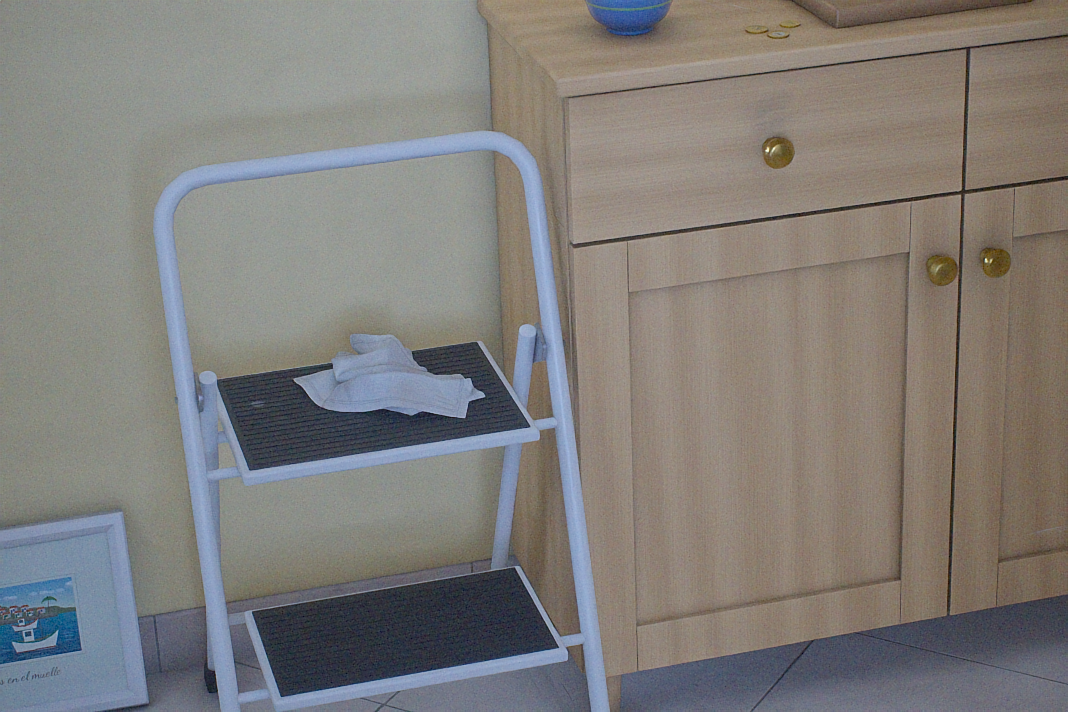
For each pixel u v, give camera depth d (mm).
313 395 2701
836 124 2649
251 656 3099
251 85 2814
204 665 3024
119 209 2830
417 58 2854
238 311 2918
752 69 2589
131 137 2800
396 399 2650
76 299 2859
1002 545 2937
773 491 2821
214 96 2807
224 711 2607
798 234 2690
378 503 3068
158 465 2969
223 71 2798
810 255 2704
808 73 2617
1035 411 2874
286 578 3076
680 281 2674
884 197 2700
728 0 2769
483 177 2934
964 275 2766
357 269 2937
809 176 2665
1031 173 2737
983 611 3132
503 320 2996
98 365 2898
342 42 2822
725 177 2639
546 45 2642
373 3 2814
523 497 3030
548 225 2707
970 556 2921
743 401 2764
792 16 2703
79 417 2917
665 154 2610
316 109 2845
